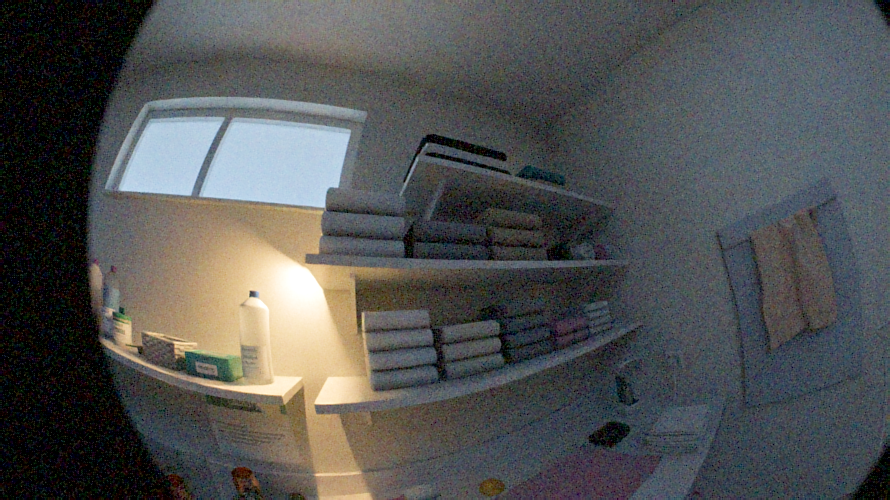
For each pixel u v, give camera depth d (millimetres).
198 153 364
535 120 1515
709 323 737
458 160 691
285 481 218
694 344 771
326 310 555
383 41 786
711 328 726
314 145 750
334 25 609
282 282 492
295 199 655
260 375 279
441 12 736
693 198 842
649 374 907
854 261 244
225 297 347
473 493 429
